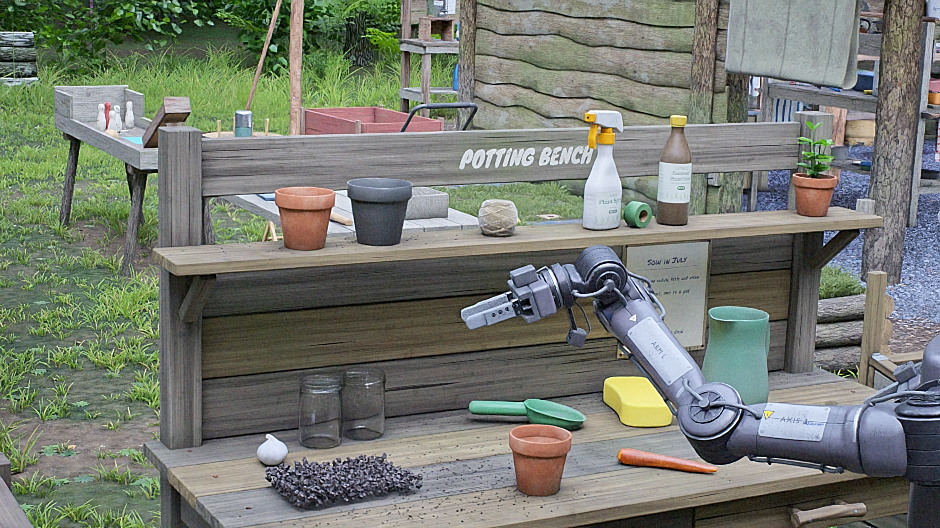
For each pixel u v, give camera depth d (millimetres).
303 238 2620
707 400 2113
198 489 2507
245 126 6781
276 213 5778
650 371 2245
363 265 2826
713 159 3155
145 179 7991
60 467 5128
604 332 3107
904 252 9443
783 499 2722
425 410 2949
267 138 2699
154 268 8264
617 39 10463
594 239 2853
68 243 8849
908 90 8270
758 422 2084
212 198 10229
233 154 2674
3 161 11956
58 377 6143
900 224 8422
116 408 5784
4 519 2456
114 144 8168
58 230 9049
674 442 2830
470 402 2992
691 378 2187
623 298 2309
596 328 3096
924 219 10716
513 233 2852
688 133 3113
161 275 2669
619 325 2311
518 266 2982
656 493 2560
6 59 16766
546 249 2808
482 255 2940
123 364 6389
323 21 19721
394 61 20152
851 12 8316
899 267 8500
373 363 2878
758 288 3269
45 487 4935
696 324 3206
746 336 2896
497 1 11898
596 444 2804
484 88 12185
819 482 2695
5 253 8516
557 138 2972
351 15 20026
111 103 9472
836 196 11598
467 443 2786
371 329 2861
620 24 10431
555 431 2579
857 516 2743
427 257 2697
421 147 2840
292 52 11589
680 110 9872
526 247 2788
